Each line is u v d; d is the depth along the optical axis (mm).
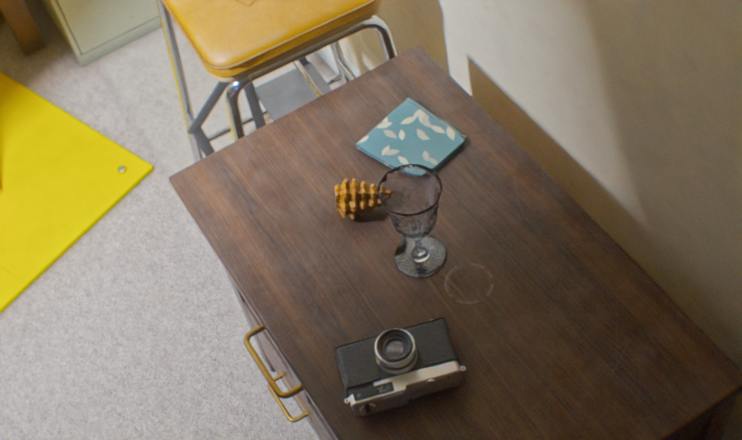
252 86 2059
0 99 2529
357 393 1231
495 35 1578
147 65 2539
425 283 1365
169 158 2341
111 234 2233
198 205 1504
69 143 2400
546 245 1373
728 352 1418
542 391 1248
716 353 1242
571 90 1448
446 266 1376
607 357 1262
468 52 1704
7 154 2410
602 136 1435
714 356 1240
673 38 1161
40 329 2110
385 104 1568
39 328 2112
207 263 2147
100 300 2132
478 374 1274
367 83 1600
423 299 1351
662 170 1334
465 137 1505
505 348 1290
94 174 2328
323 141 1541
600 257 1349
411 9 1831
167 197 2272
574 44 1373
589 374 1252
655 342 1264
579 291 1323
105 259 2194
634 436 1196
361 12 1610
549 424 1221
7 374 2056
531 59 1510
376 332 1332
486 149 1486
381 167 1495
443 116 1536
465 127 1517
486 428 1230
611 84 1340
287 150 1541
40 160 2381
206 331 2048
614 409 1220
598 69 1350
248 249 1442
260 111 2118
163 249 2187
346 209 1410
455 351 1246
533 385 1254
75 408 1986
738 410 1477
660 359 1249
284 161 1529
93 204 2275
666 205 1370
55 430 1963
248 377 1971
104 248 2213
